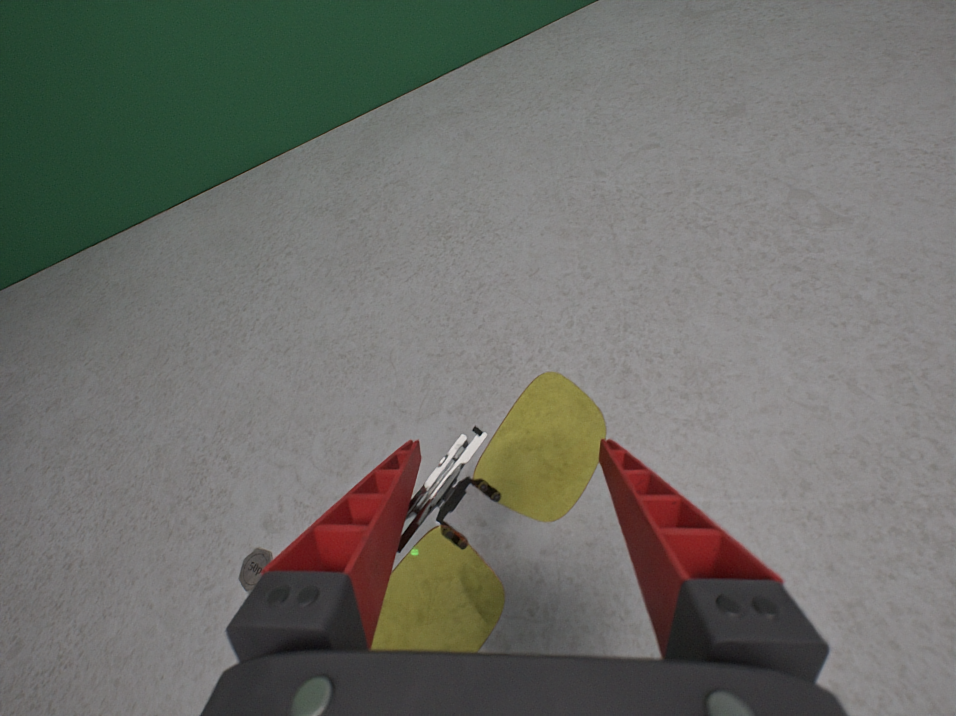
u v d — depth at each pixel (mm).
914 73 325
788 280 260
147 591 260
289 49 447
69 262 523
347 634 79
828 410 216
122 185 489
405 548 234
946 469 191
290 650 73
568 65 466
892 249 253
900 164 284
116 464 323
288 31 434
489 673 56
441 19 481
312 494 266
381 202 418
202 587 252
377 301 344
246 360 347
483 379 279
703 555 92
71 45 381
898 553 180
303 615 73
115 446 334
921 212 261
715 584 75
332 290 366
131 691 231
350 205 430
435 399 280
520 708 52
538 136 409
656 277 287
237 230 461
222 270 427
